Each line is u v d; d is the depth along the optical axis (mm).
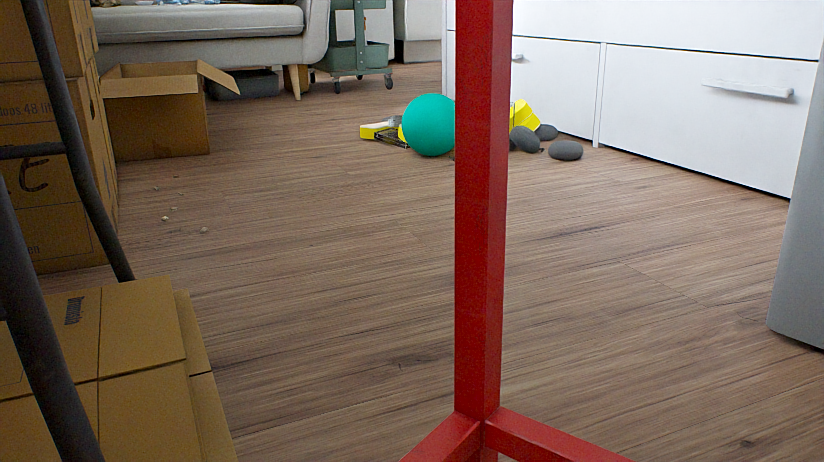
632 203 1389
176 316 803
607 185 1522
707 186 1495
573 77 1935
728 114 1447
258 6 2551
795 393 728
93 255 1115
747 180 1429
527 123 1948
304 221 1327
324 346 850
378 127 2021
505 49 401
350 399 737
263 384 769
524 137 1806
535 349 831
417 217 1334
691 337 850
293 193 1519
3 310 399
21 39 980
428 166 1728
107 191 1211
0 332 773
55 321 796
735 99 1423
